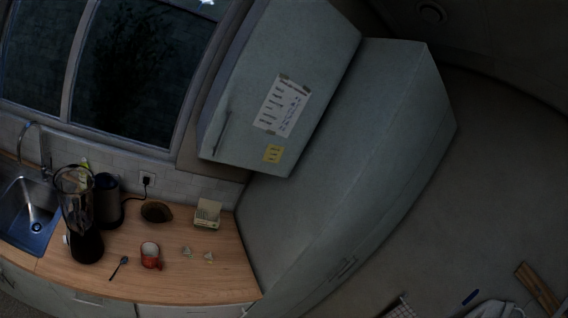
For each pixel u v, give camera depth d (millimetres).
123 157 766
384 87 529
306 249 653
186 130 859
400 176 695
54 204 529
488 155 635
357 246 875
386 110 511
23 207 375
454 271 630
